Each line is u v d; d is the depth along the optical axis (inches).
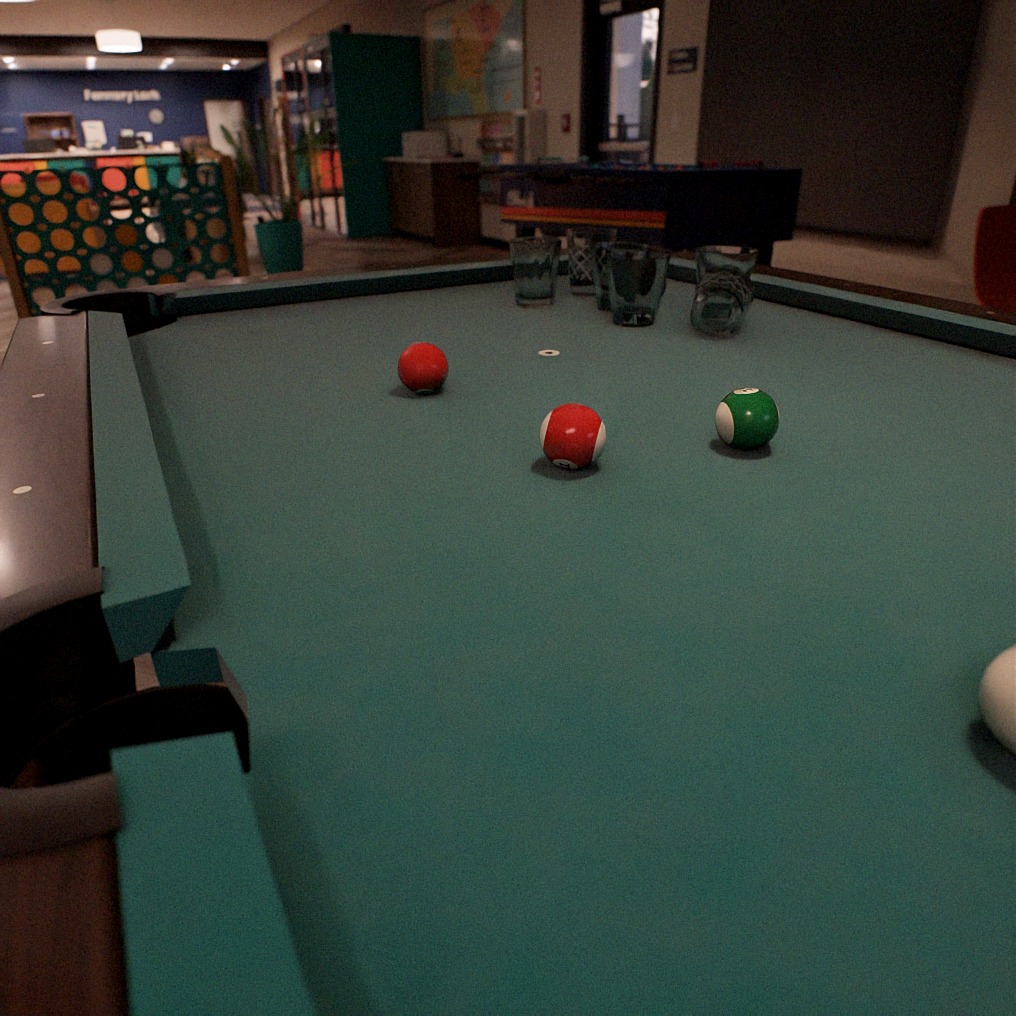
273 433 27.66
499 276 56.75
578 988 9.33
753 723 13.67
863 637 15.99
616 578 18.29
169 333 42.90
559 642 15.97
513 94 267.20
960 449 25.74
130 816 9.95
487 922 10.17
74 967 8.02
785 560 18.99
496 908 10.37
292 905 10.41
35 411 25.57
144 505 18.90
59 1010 7.59
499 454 25.59
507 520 21.13
